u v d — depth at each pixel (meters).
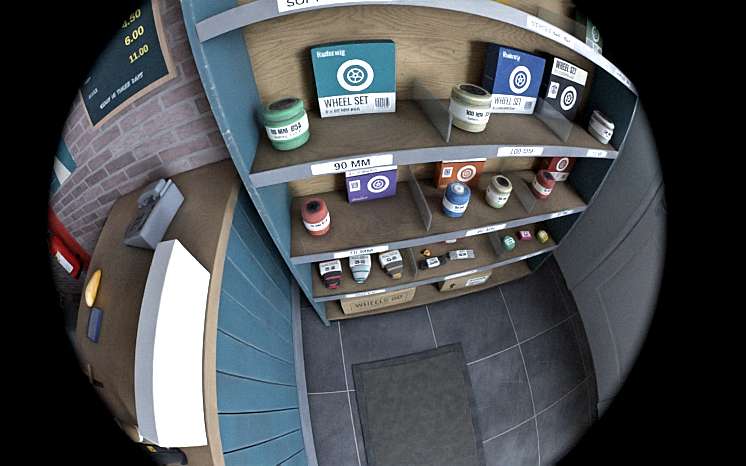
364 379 1.104
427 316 1.297
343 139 0.518
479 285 1.253
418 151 0.479
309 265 1.026
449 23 0.453
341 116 0.588
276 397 0.677
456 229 0.744
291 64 0.515
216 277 0.471
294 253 0.731
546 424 0.736
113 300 0.407
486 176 0.888
